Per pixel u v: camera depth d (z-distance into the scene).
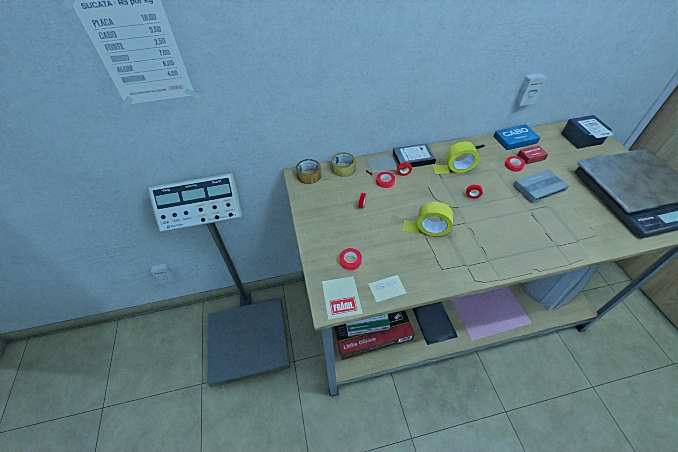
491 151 1.469
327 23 1.065
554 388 1.672
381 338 1.605
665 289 1.852
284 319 1.920
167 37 0.994
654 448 1.512
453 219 1.234
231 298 2.007
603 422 1.578
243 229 1.659
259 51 1.080
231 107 1.194
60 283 1.646
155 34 0.982
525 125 1.528
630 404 1.622
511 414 1.606
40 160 1.179
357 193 1.328
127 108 1.117
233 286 1.978
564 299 1.673
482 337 1.671
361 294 1.059
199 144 1.271
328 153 1.437
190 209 1.300
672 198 1.193
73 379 1.741
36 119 1.079
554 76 1.410
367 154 1.473
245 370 1.686
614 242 1.162
